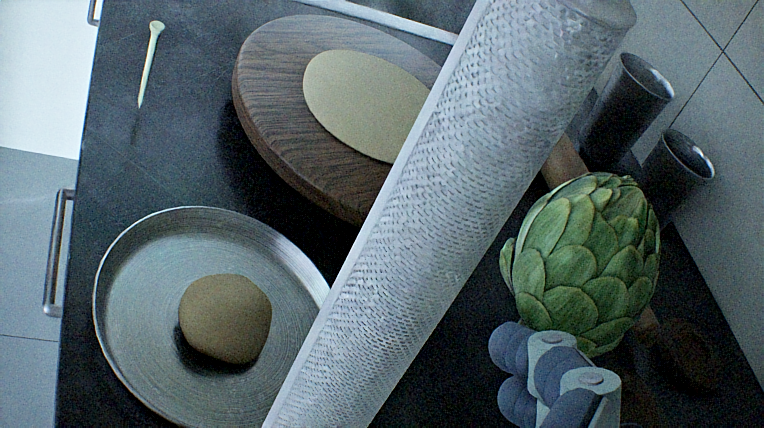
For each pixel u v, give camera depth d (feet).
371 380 0.917
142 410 1.225
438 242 0.770
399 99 2.017
